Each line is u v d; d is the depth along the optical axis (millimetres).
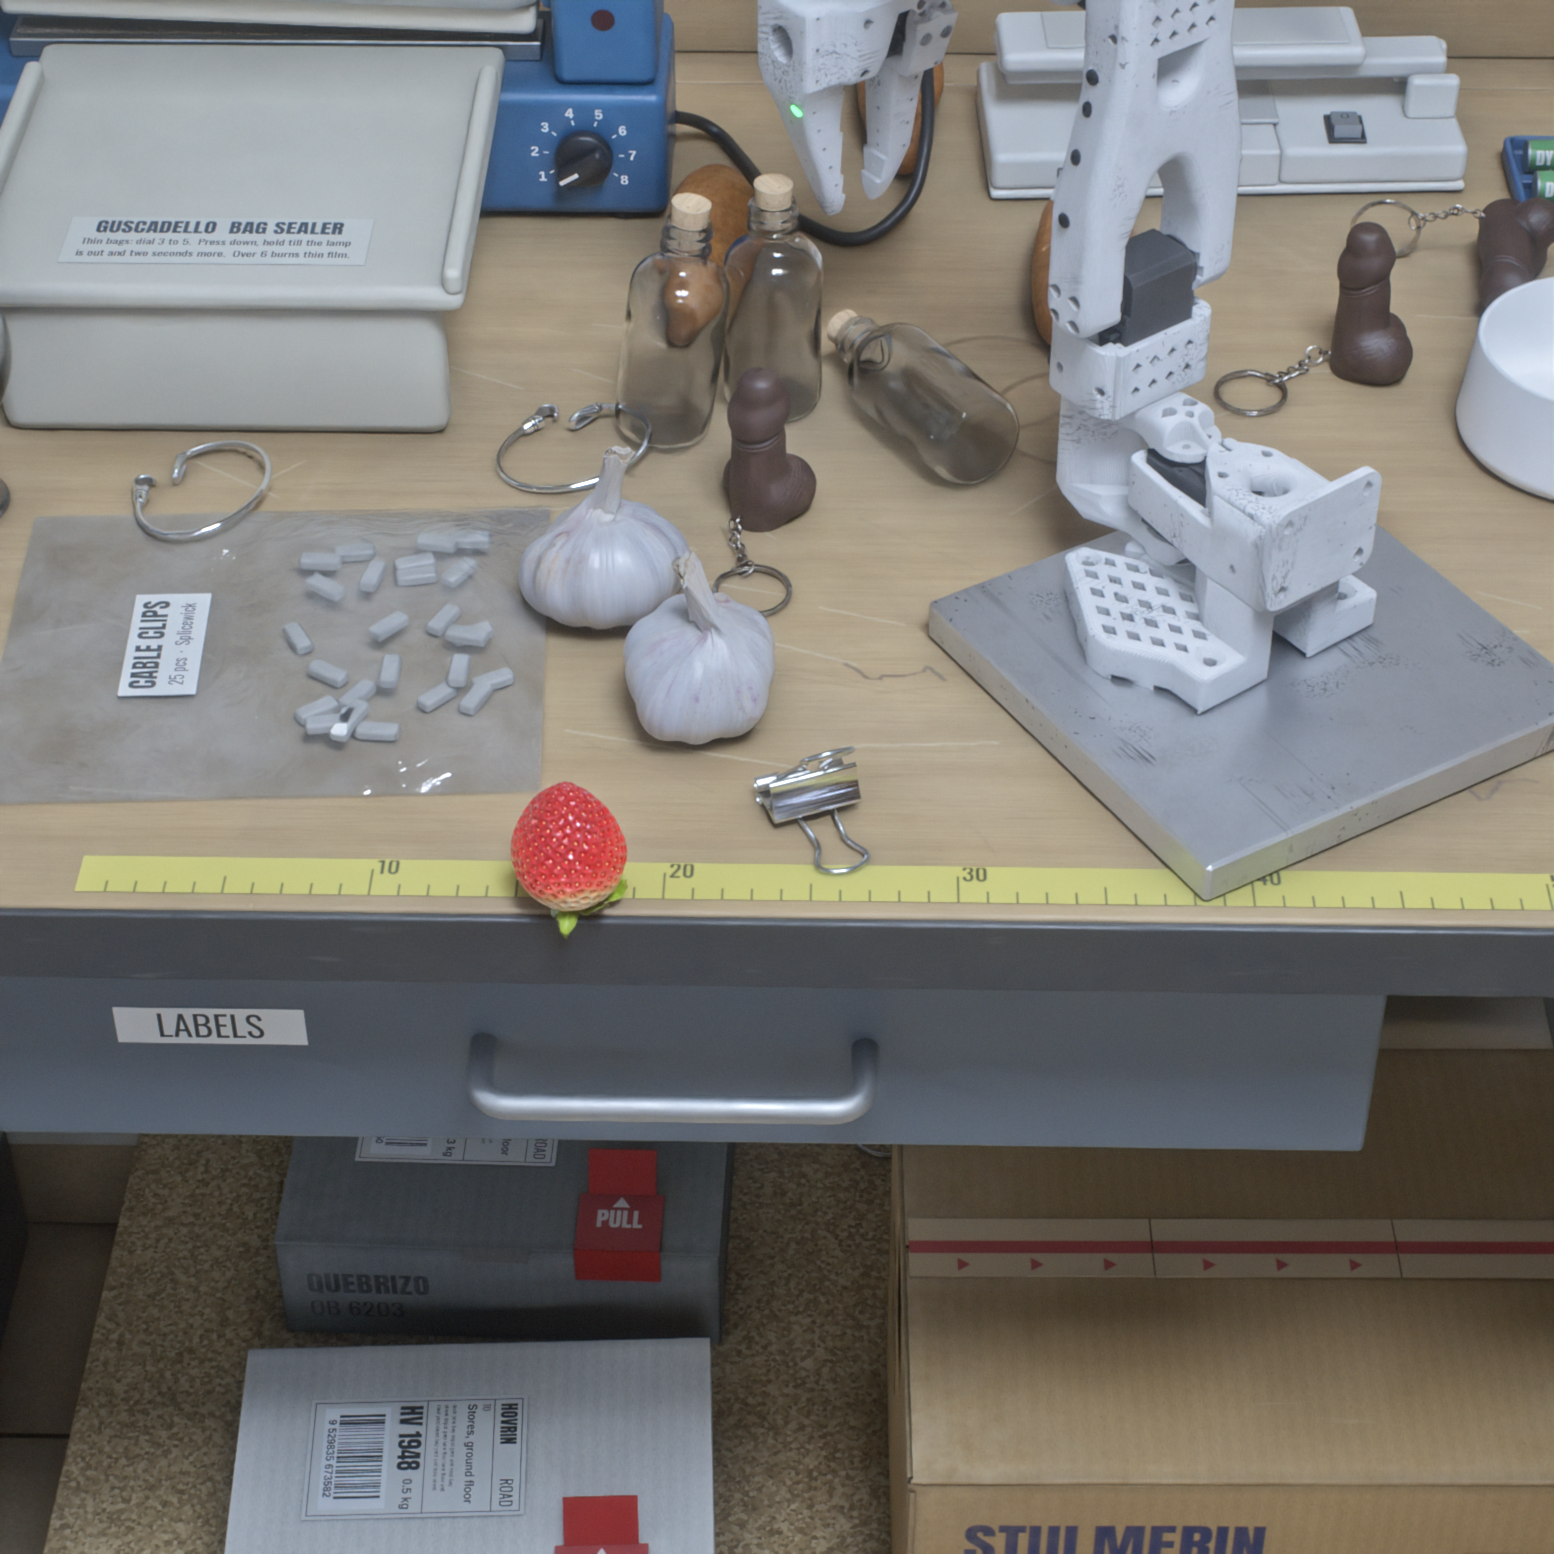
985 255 1449
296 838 1162
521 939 1137
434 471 1328
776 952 1138
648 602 1226
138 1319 1854
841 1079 1242
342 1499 1667
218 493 1318
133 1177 1934
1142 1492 1482
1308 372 1379
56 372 1329
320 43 1447
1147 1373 1522
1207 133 1144
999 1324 1544
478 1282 1812
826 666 1234
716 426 1351
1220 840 1134
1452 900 1135
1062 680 1199
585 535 1221
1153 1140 1260
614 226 1468
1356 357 1360
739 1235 1899
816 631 1249
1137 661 1190
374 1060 1242
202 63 1431
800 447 1340
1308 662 1207
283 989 1219
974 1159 1624
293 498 1315
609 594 1220
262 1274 1878
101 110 1400
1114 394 1184
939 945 1134
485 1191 1824
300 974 1150
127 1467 1777
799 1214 1910
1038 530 1297
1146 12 1093
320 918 1133
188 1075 1249
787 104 1259
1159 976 1141
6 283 1300
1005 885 1142
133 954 1145
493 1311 1827
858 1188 1925
